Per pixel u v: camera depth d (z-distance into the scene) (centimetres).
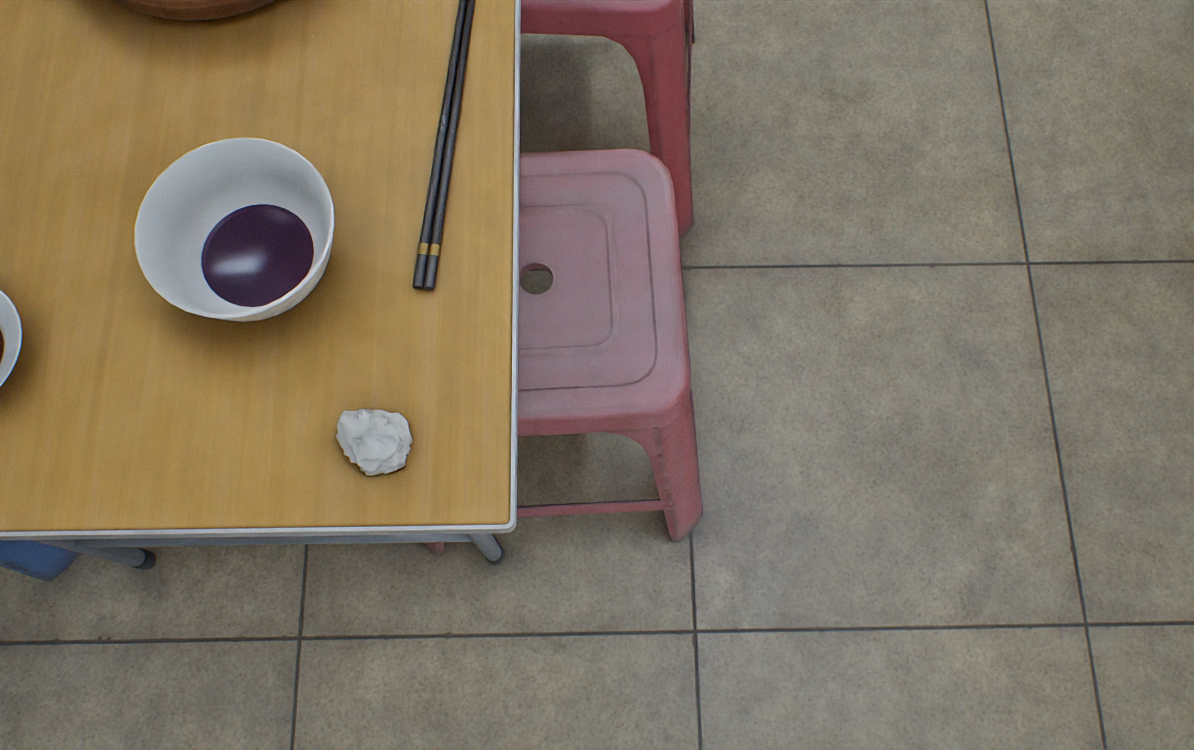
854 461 133.7
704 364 137.8
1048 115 150.2
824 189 146.2
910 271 142.3
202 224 62.9
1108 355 138.6
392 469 59.0
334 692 124.2
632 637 126.5
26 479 59.7
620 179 96.5
